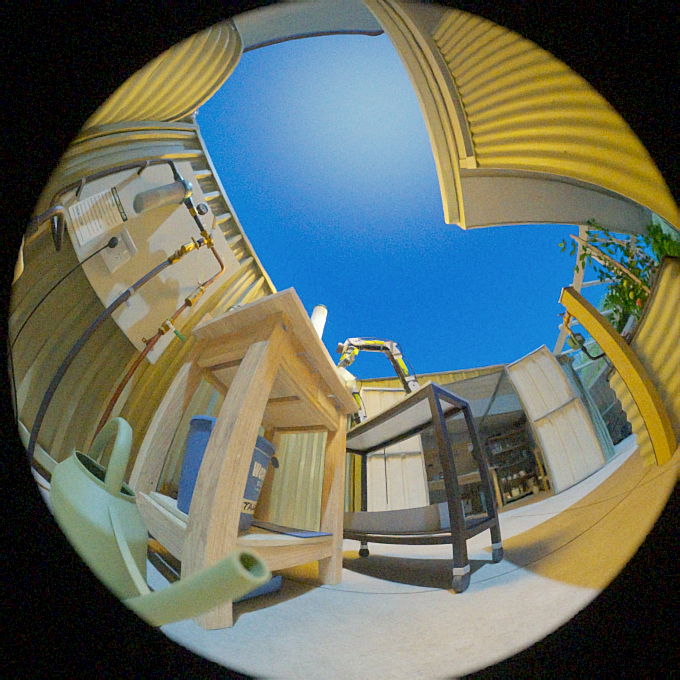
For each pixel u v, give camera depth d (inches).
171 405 18.42
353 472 98.01
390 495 70.77
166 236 23.10
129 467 13.19
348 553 36.96
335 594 12.37
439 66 17.91
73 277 7.96
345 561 28.78
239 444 12.86
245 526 12.73
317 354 29.62
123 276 15.71
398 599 10.56
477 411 144.11
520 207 52.34
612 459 32.41
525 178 43.72
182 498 10.77
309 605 8.93
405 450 86.05
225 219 42.46
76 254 7.04
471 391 124.29
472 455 154.50
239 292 47.75
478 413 145.32
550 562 6.20
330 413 32.49
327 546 19.07
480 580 10.36
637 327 12.14
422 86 28.97
